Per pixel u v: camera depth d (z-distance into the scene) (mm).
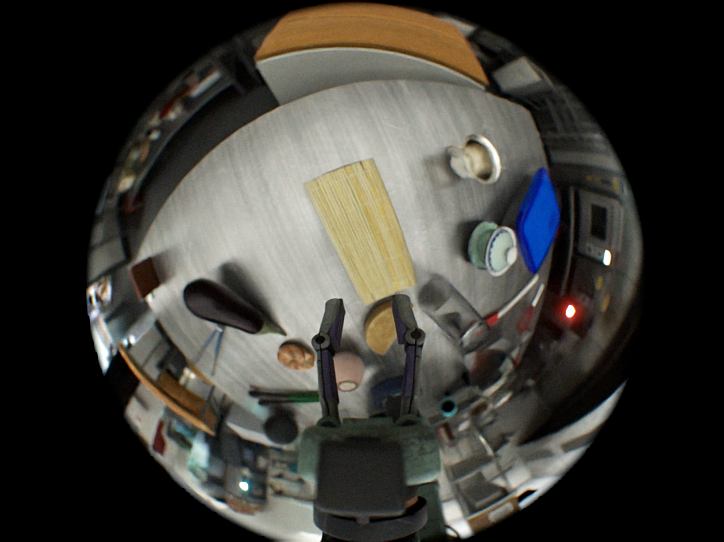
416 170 246
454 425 936
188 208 190
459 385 543
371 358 401
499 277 371
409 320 102
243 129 161
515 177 264
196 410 438
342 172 227
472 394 549
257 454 1439
